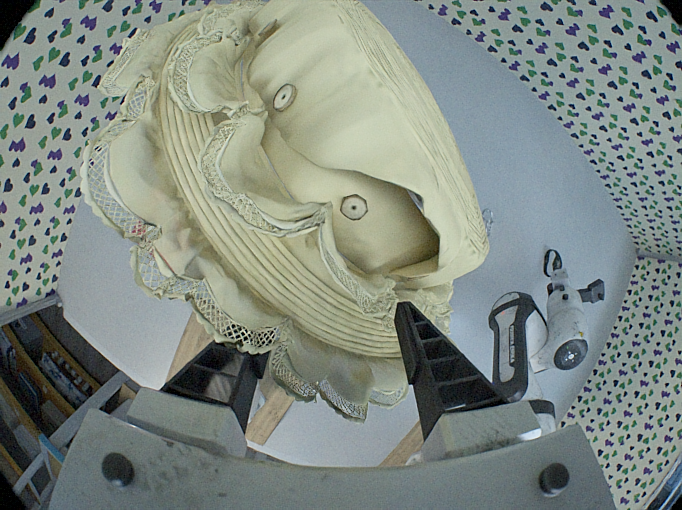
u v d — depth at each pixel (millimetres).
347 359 100
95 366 1224
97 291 516
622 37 211
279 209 71
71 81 248
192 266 61
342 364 97
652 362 529
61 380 942
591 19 244
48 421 685
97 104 369
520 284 682
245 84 86
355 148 66
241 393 61
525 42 467
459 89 594
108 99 394
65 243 478
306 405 630
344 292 110
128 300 535
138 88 53
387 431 675
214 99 66
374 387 109
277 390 596
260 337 74
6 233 231
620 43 231
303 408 630
